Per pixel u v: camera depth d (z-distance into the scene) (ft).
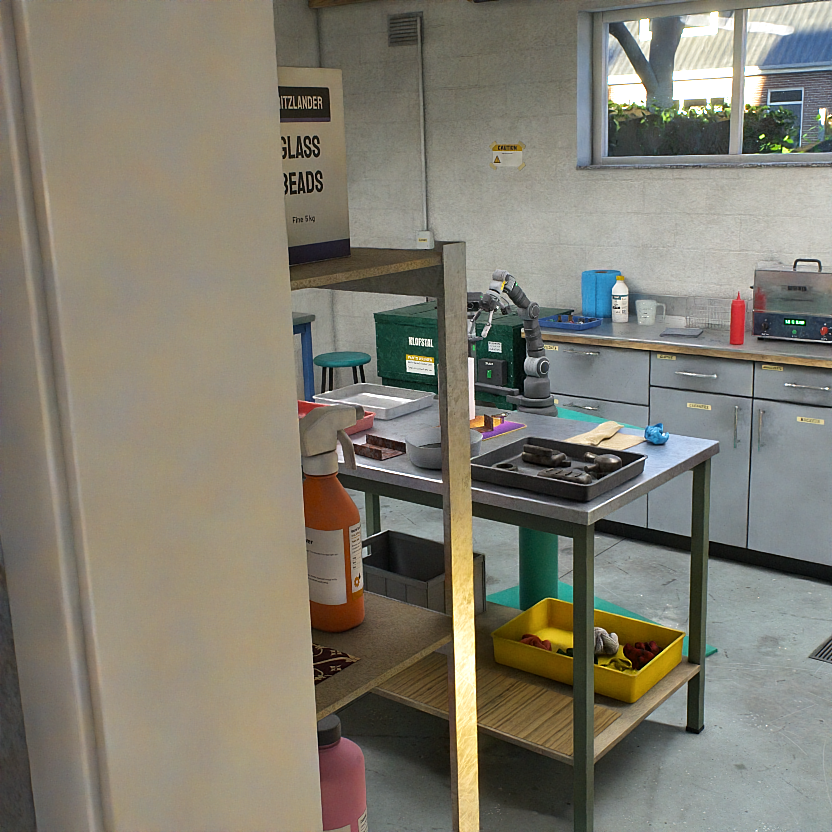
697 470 10.236
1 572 2.095
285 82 3.173
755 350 13.941
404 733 11.002
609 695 10.081
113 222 1.841
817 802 9.695
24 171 1.742
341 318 20.958
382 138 19.467
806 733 10.785
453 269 3.468
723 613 13.472
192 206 1.965
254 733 2.255
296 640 2.319
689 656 10.700
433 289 3.596
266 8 2.043
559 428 10.840
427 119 18.791
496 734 9.587
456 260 3.474
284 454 2.222
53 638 1.952
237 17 1.992
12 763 2.222
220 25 1.965
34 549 1.929
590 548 8.653
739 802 9.724
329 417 3.676
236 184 2.038
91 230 1.810
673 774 10.168
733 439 14.441
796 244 15.399
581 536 8.609
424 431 10.134
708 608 13.624
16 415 1.876
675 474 9.573
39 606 1.958
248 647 2.211
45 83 1.715
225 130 2.002
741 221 15.809
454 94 18.353
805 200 15.201
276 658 2.278
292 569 2.282
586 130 17.321
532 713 9.852
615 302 16.175
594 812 9.641
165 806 2.092
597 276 16.530
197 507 2.061
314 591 3.739
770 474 14.230
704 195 16.066
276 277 2.145
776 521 14.313
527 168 17.787
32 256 1.770
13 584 1.998
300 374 20.563
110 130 1.815
